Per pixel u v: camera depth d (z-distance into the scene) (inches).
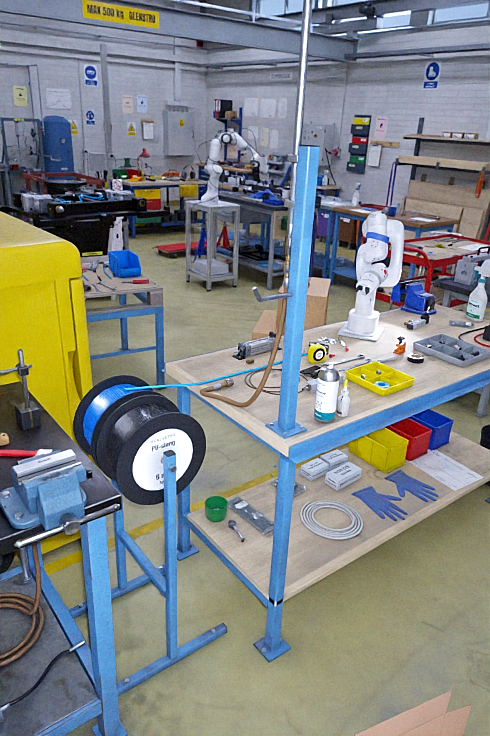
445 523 106.75
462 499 113.92
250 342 87.29
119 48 394.98
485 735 69.81
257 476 117.99
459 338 97.95
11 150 380.47
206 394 73.41
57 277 78.47
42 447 59.47
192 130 446.80
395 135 321.53
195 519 89.84
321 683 75.17
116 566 92.82
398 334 99.21
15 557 93.69
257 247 284.96
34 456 51.83
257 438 70.23
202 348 181.97
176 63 425.41
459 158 294.09
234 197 255.60
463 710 59.41
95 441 66.83
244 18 398.57
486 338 97.89
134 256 152.55
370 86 327.83
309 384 76.11
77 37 381.15
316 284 166.90
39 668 67.05
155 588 88.88
